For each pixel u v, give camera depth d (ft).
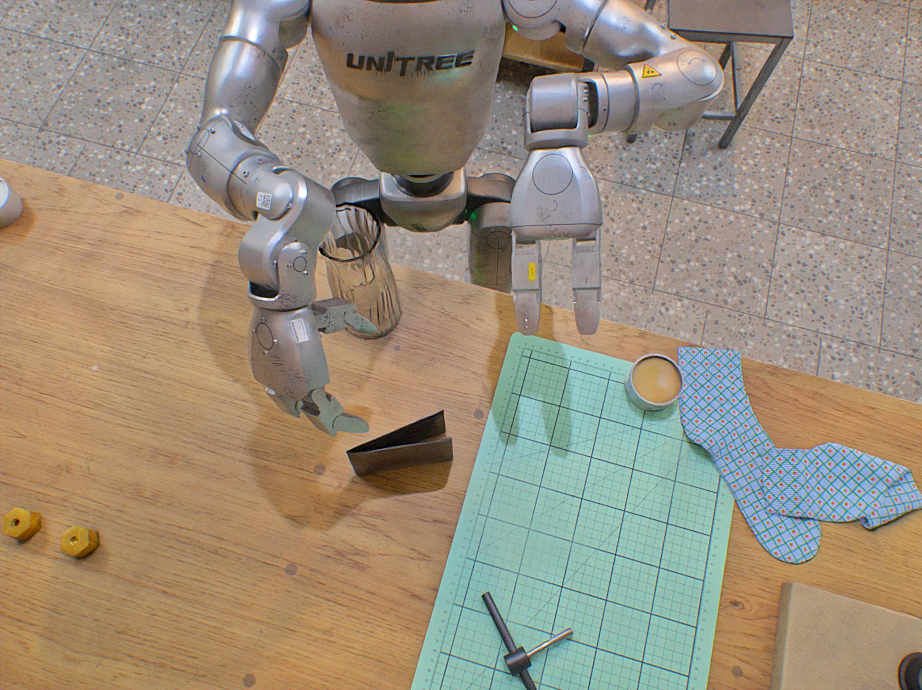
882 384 5.689
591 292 2.087
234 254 2.903
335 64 2.423
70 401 2.672
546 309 2.839
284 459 2.607
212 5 6.975
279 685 2.342
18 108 6.502
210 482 2.573
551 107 2.026
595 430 2.657
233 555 2.485
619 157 6.421
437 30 2.301
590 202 2.037
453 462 2.613
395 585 2.458
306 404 2.085
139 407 2.668
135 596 2.432
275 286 1.891
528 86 6.689
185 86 6.623
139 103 6.545
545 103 2.028
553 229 2.064
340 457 2.613
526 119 2.082
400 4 2.241
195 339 2.769
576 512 2.548
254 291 2.017
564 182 2.044
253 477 2.582
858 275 6.034
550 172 2.053
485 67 2.468
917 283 6.016
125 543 2.493
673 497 2.573
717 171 6.384
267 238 1.858
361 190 3.524
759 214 6.232
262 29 2.222
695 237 6.140
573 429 2.657
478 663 2.367
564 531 2.524
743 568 2.497
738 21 5.221
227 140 2.072
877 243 6.147
